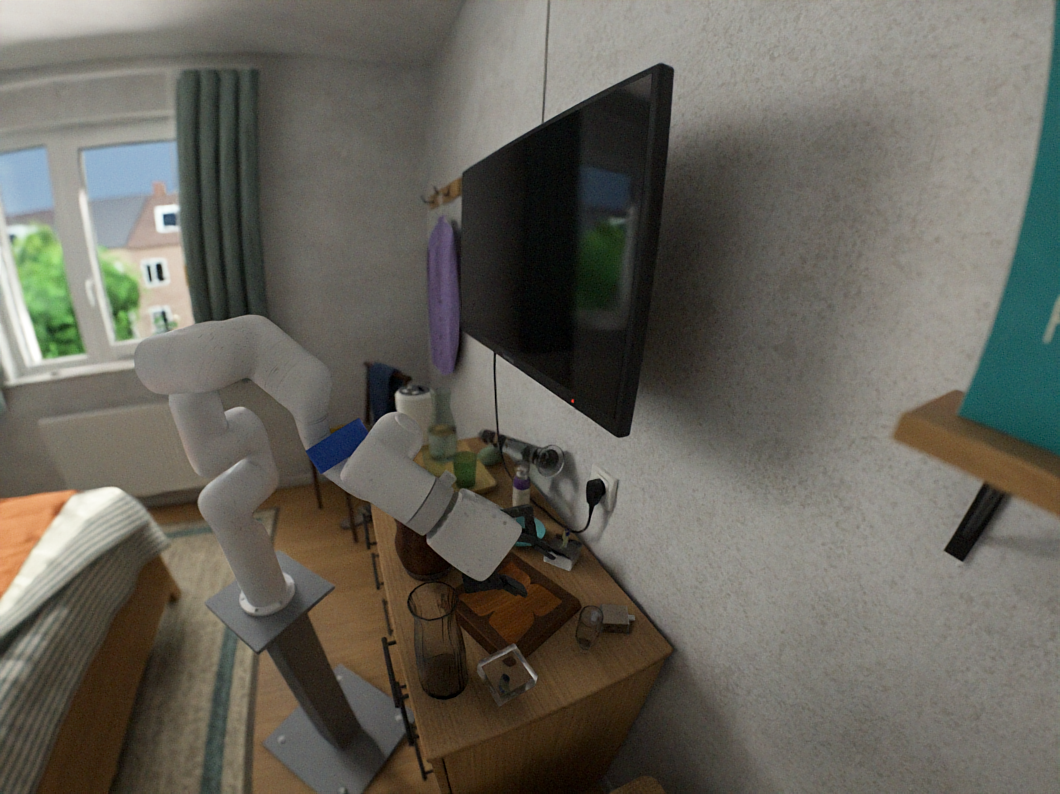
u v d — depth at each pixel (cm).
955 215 22.5
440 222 157.4
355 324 211.7
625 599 72.2
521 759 57.9
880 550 32.1
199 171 140.0
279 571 72.7
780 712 43.1
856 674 33.8
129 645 96.8
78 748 60.6
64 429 148.9
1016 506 21.0
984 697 21.7
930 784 24.5
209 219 143.5
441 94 153.5
